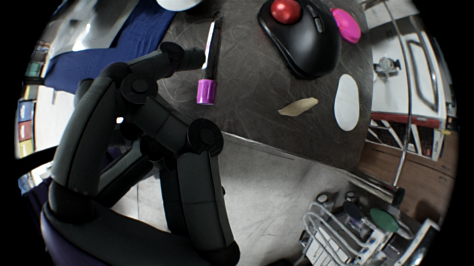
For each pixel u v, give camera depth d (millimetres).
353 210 654
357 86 145
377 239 355
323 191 1182
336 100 141
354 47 135
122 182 52
